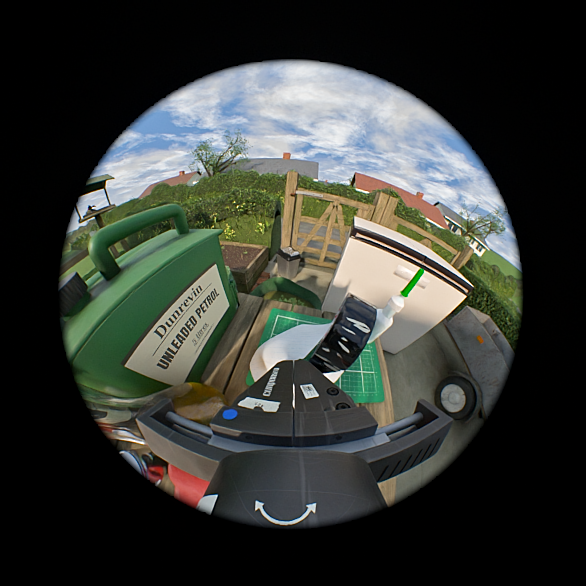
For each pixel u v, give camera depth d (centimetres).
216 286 18.9
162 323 9.7
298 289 91.1
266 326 26.7
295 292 95.6
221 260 18.9
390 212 113.0
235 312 27.8
